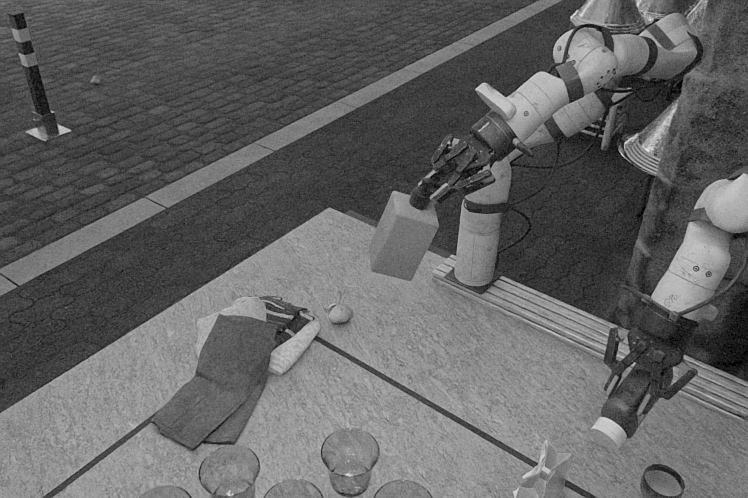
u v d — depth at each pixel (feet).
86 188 11.698
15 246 10.247
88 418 4.184
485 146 3.610
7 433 4.079
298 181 11.997
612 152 13.155
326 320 4.972
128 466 3.901
